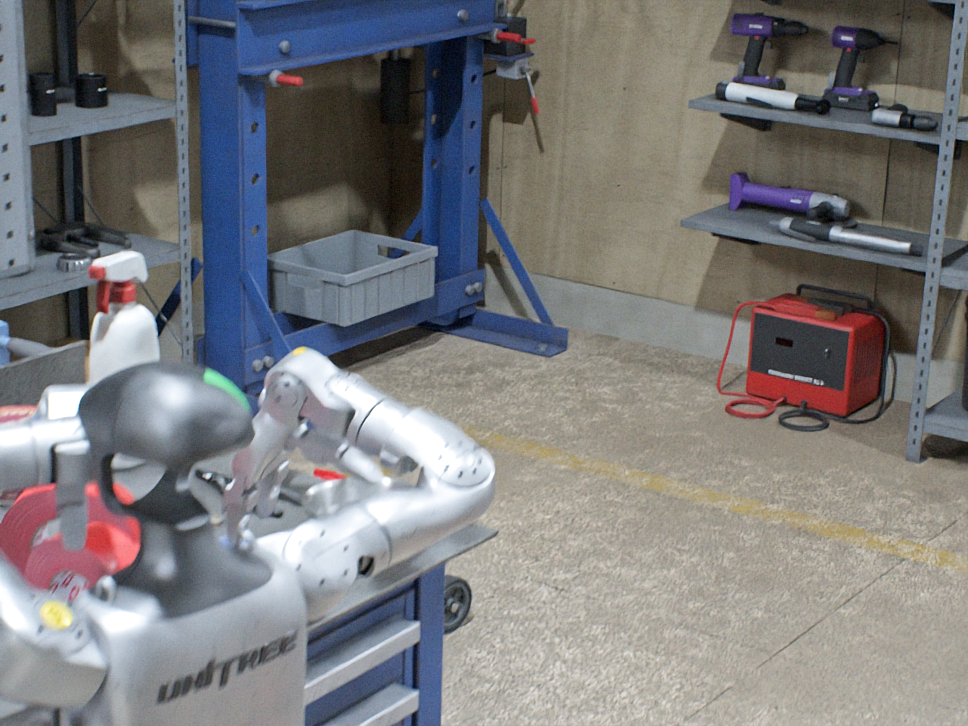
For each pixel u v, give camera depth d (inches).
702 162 220.87
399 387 214.90
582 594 165.87
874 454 198.92
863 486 190.60
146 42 208.28
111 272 94.52
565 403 211.26
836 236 202.24
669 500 186.05
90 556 75.47
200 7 193.05
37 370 102.68
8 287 180.87
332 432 75.39
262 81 193.03
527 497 185.91
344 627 87.16
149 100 191.67
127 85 207.47
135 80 208.24
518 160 235.16
